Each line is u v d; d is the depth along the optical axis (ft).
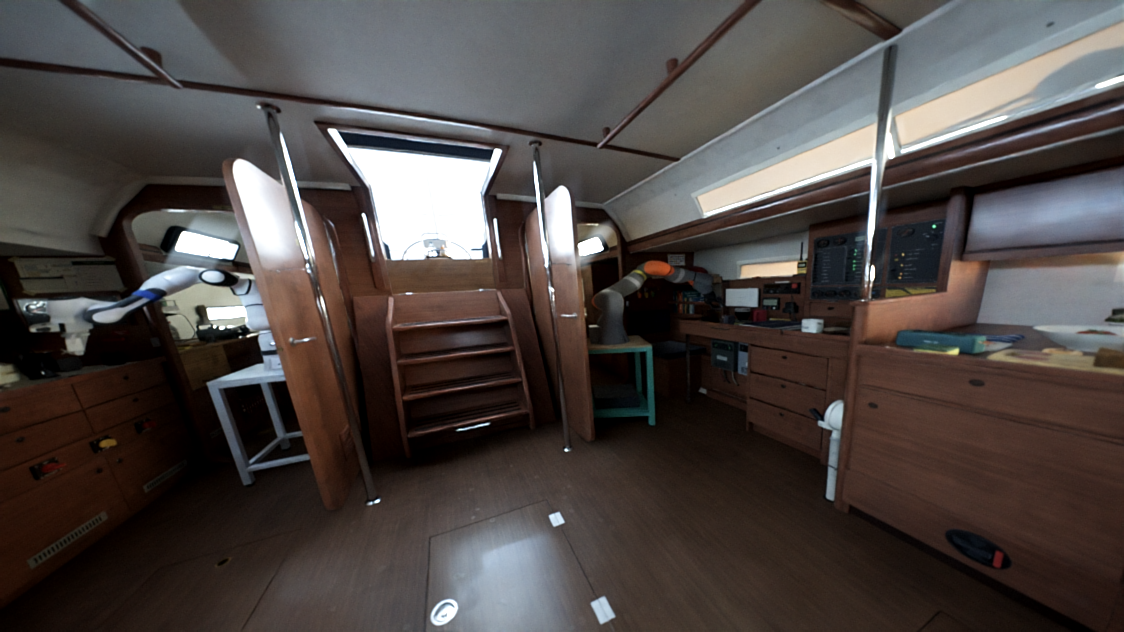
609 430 6.145
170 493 4.825
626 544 3.425
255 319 4.789
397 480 4.849
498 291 7.080
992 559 2.644
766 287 6.527
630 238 8.179
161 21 2.293
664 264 6.231
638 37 2.679
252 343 7.719
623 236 8.190
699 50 2.649
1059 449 2.254
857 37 2.737
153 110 3.266
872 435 3.282
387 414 5.691
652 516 3.816
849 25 2.612
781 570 3.025
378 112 3.546
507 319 6.254
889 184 3.426
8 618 2.957
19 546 3.180
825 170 3.906
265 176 3.793
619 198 7.116
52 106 3.079
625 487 4.389
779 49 2.859
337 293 5.630
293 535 3.820
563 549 3.403
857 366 3.355
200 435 5.475
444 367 6.245
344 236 5.873
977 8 2.385
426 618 2.753
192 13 2.248
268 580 3.217
